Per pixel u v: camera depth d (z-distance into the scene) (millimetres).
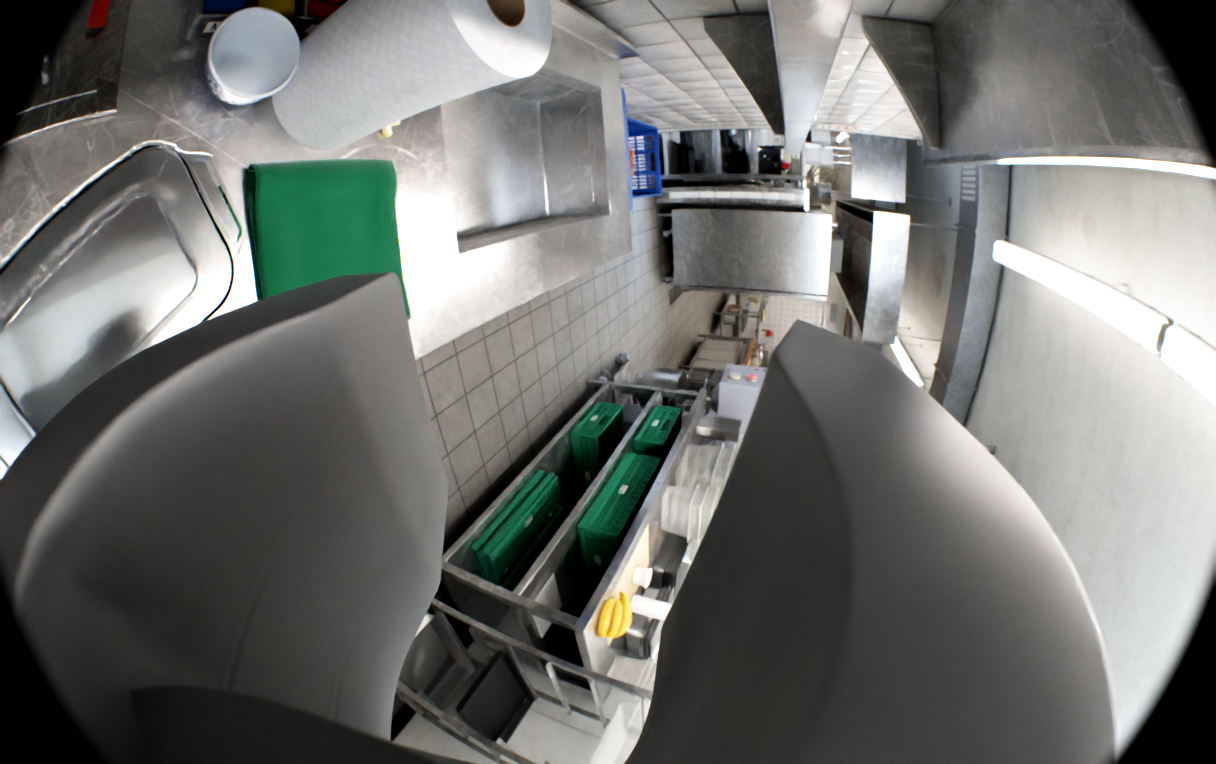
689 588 61
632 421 3279
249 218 257
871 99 1172
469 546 1662
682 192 3788
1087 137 167
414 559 73
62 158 84
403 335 72
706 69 1056
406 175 414
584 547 1799
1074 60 142
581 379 2905
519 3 219
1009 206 1947
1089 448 1089
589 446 2400
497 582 1727
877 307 3459
